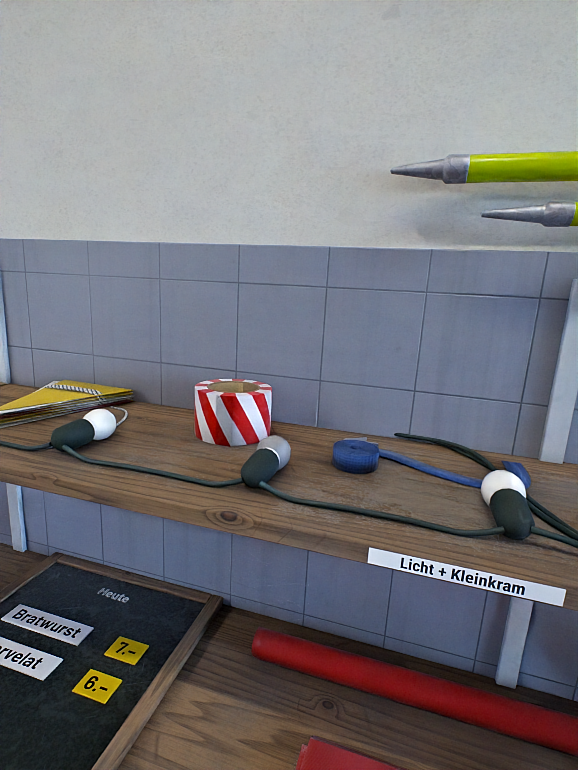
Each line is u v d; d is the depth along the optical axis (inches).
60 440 20.97
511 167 20.86
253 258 27.33
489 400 24.91
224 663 28.19
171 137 27.64
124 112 28.23
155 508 17.71
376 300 25.64
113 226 30.14
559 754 23.62
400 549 15.04
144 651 28.15
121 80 27.85
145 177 28.71
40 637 28.97
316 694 26.37
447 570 14.56
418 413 26.25
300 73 24.66
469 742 24.00
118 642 28.73
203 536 32.85
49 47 28.85
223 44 25.57
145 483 18.96
